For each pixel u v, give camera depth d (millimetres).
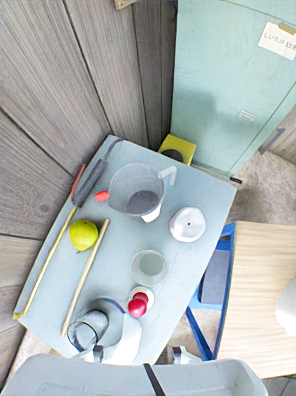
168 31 520
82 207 450
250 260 423
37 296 376
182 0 375
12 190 286
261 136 767
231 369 107
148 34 428
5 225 292
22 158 282
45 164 349
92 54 307
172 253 414
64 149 386
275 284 399
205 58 549
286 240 434
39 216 391
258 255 426
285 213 1289
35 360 99
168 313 370
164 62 627
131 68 464
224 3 340
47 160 350
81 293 384
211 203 449
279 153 1415
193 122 922
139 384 94
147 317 367
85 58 298
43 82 245
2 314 333
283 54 394
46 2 159
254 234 443
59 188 423
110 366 113
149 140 927
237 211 1304
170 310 372
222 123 826
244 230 447
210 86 660
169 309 373
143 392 86
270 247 430
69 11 198
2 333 342
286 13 287
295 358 322
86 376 96
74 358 124
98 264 407
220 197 453
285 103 547
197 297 994
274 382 854
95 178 452
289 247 428
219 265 958
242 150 931
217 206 446
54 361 105
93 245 421
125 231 431
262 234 442
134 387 91
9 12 128
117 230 432
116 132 580
